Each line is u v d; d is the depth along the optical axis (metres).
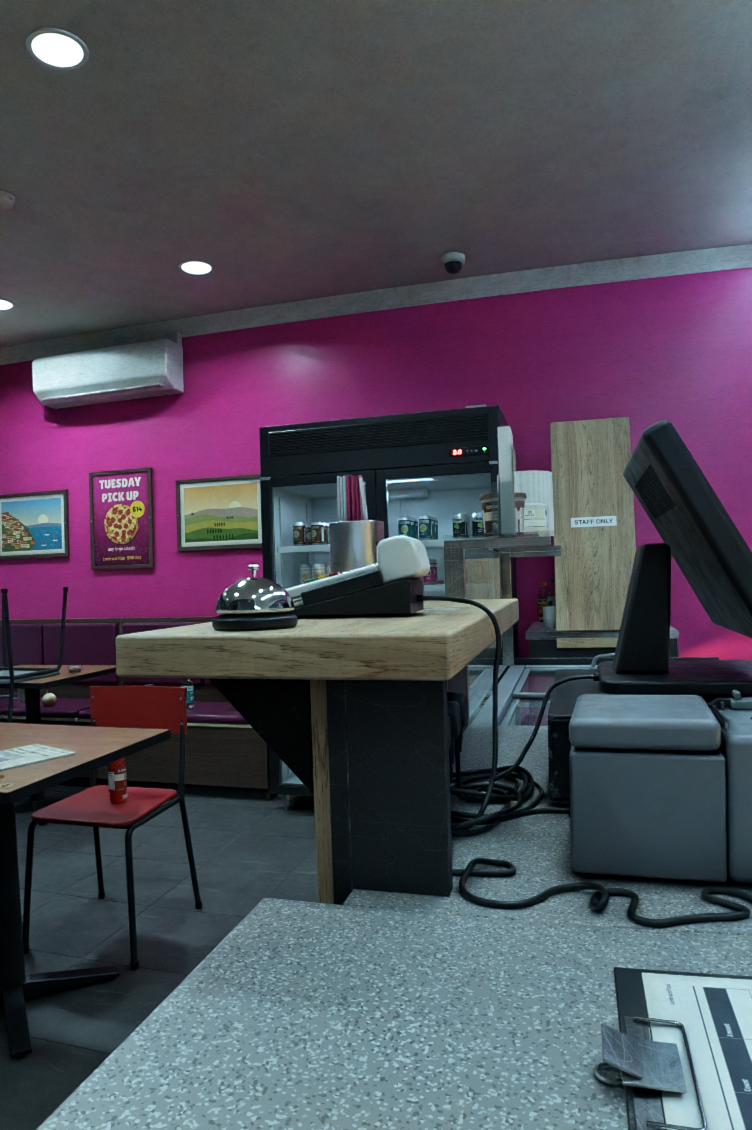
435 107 2.518
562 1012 0.445
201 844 3.292
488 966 0.504
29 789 1.659
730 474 3.759
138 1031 0.437
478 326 4.112
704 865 0.609
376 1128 0.352
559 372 3.993
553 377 4.002
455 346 4.148
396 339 4.240
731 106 2.513
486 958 0.516
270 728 0.769
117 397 4.648
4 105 2.384
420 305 4.202
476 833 0.766
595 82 2.389
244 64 2.259
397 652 0.612
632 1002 0.446
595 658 2.204
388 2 2.016
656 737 0.622
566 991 0.468
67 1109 0.367
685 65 2.297
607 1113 0.354
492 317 4.091
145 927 2.485
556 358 3.998
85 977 2.094
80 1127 0.353
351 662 0.622
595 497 3.318
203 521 4.559
